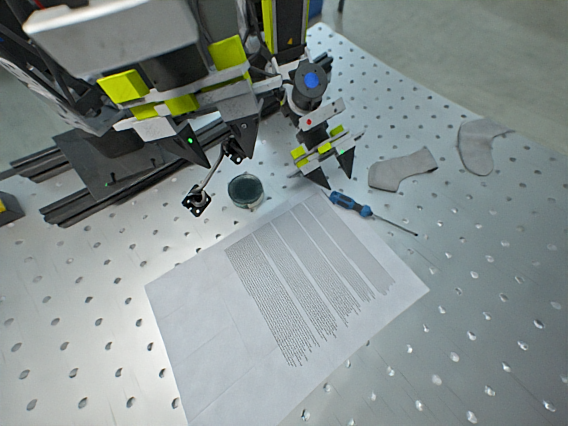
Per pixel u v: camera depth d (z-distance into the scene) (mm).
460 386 409
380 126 652
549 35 2059
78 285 491
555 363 424
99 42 161
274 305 460
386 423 390
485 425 392
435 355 425
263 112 671
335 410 396
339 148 500
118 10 152
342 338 435
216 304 465
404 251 501
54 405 417
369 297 463
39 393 425
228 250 511
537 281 475
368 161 604
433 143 620
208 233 529
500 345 432
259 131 658
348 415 394
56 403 418
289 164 607
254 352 429
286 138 645
